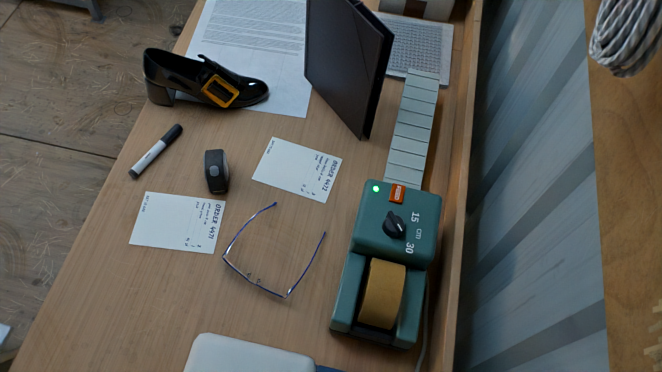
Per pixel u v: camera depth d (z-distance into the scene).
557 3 0.824
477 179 1.051
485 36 1.371
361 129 0.947
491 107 1.085
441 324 0.746
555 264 0.589
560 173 0.631
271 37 1.104
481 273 0.915
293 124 0.991
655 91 0.435
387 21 1.135
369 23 0.751
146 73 0.914
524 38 0.927
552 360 0.580
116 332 0.773
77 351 0.756
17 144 1.961
